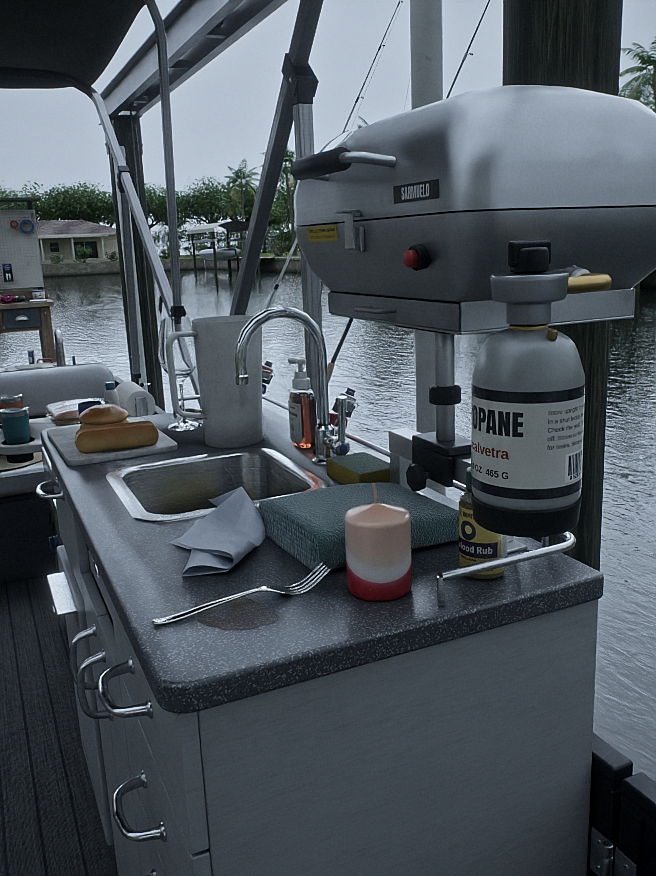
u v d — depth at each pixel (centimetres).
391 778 80.8
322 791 77.4
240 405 145.4
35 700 231.0
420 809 83.3
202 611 81.5
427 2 171.6
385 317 96.4
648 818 86.4
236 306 198.6
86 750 173.6
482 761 85.7
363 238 92.0
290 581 87.9
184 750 70.3
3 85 340.4
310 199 104.2
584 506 158.7
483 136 73.4
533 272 67.0
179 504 139.9
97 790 158.6
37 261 695.6
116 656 111.2
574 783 92.7
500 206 74.1
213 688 69.0
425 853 84.9
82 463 139.7
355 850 80.7
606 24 138.2
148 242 284.8
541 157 75.0
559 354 66.2
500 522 69.7
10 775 198.1
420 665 79.5
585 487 157.8
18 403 286.1
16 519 310.7
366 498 100.9
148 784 93.9
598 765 92.9
